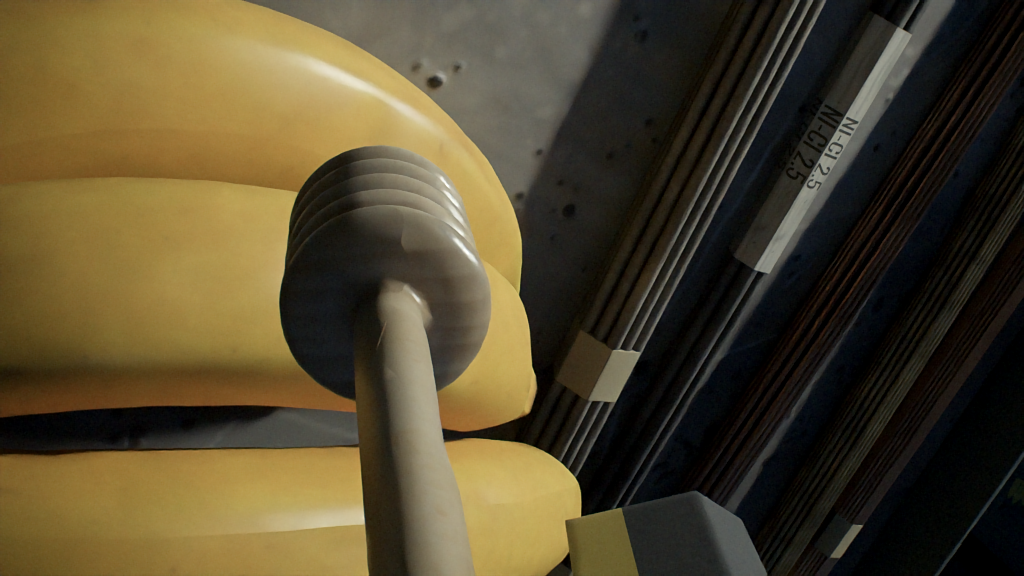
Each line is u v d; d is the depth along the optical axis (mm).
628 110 288
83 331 160
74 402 168
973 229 383
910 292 399
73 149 180
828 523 443
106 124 181
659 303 305
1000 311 415
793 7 274
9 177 178
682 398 343
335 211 115
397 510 76
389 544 73
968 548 2303
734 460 371
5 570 158
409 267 112
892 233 351
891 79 335
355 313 111
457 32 250
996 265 420
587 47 271
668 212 293
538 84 269
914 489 476
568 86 274
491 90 263
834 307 360
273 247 177
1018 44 336
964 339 420
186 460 182
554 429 314
